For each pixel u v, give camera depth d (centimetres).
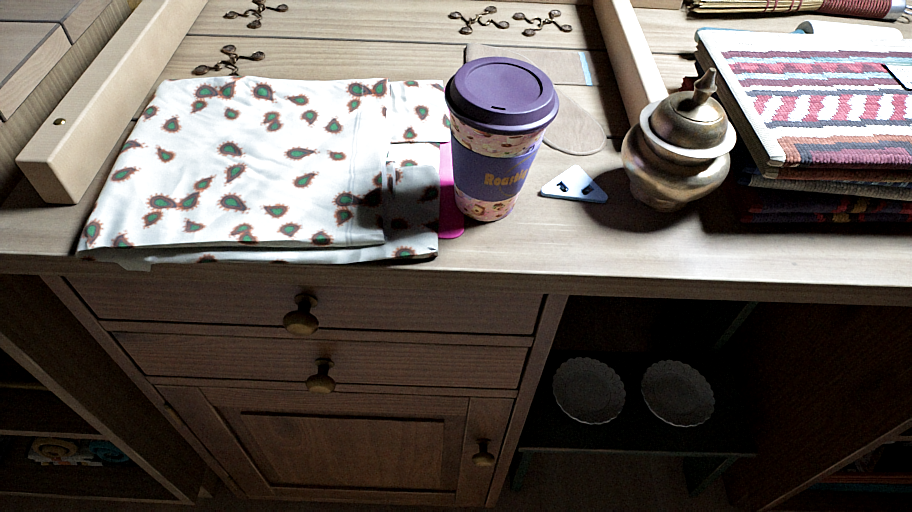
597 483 113.0
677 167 43.6
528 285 44.7
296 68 60.9
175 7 61.7
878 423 73.6
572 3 72.3
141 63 55.4
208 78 55.9
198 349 58.4
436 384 63.3
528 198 48.8
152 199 45.7
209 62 61.2
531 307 50.8
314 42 64.5
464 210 46.6
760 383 102.0
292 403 68.2
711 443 94.4
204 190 46.8
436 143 52.8
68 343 64.1
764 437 99.9
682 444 94.2
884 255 45.8
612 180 50.7
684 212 48.3
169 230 43.3
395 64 62.0
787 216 47.0
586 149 53.1
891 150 42.7
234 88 55.2
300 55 62.6
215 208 45.4
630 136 46.4
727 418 97.5
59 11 59.9
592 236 46.1
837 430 81.3
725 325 100.3
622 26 59.3
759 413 101.8
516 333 54.4
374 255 42.8
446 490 96.2
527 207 48.1
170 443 90.1
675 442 94.4
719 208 48.8
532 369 59.8
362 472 88.3
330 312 52.2
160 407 70.2
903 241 46.9
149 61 56.9
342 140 51.6
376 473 88.6
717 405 99.0
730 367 112.9
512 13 70.5
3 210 46.0
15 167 55.0
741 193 47.6
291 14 68.7
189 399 68.0
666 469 115.2
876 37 54.7
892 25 72.5
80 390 66.6
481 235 45.8
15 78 52.6
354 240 42.7
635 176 45.5
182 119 52.7
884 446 97.8
